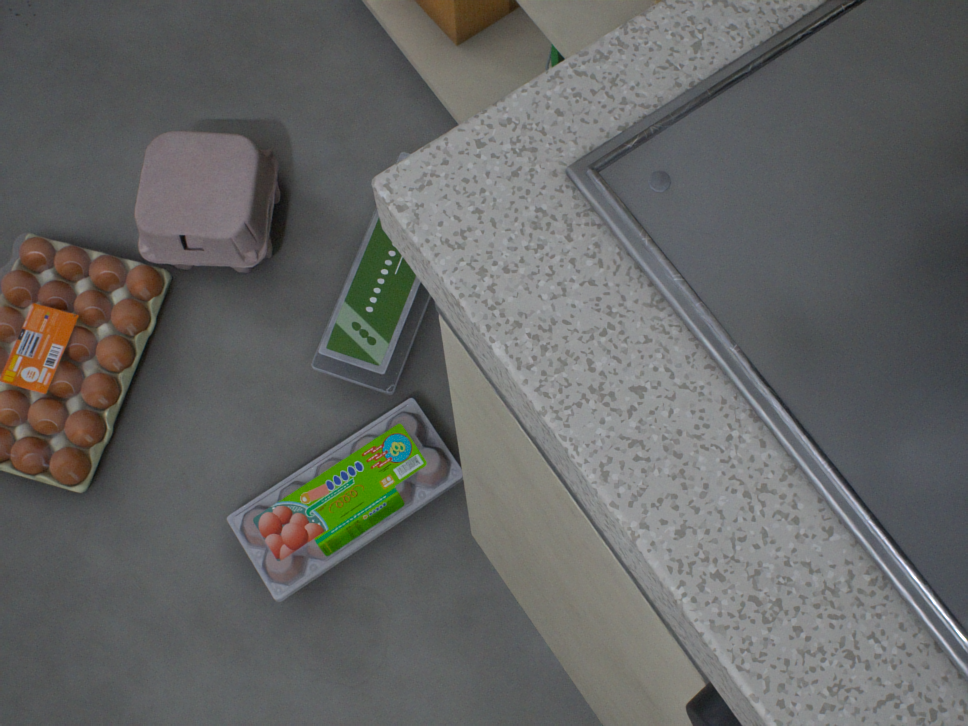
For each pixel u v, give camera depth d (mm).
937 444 356
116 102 1434
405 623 1224
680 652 497
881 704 335
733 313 370
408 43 1374
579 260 381
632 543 354
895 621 343
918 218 381
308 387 1311
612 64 406
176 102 1434
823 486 351
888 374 363
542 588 851
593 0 986
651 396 366
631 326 374
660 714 675
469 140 396
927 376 363
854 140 391
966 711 334
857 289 373
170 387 1311
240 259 1290
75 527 1257
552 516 597
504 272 380
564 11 982
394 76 1446
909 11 408
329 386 1311
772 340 367
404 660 1212
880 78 399
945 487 351
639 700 726
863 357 365
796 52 403
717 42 410
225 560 1246
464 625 1224
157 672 1207
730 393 366
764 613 344
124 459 1283
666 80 404
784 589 346
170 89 1440
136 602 1231
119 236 1373
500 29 1380
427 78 1358
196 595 1234
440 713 1194
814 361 365
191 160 1278
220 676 1206
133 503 1266
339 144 1414
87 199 1389
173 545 1251
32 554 1248
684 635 367
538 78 405
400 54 1457
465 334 401
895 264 376
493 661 1212
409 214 387
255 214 1273
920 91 397
